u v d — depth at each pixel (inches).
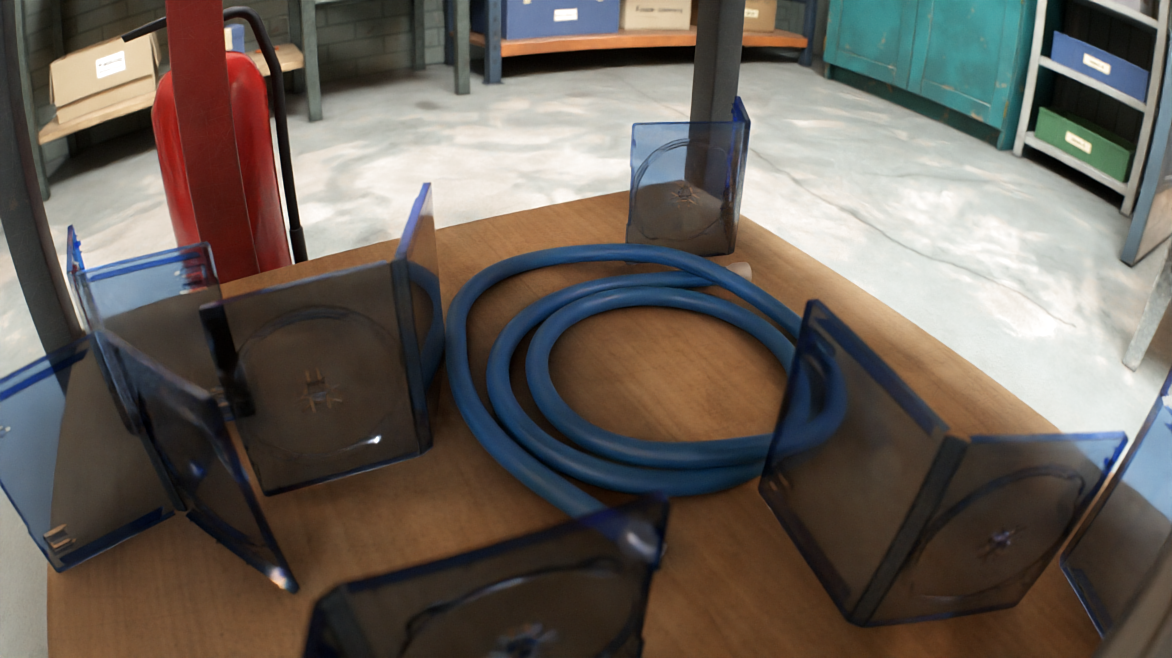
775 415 17.50
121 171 59.64
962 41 74.51
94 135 70.95
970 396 18.22
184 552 12.35
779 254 25.57
